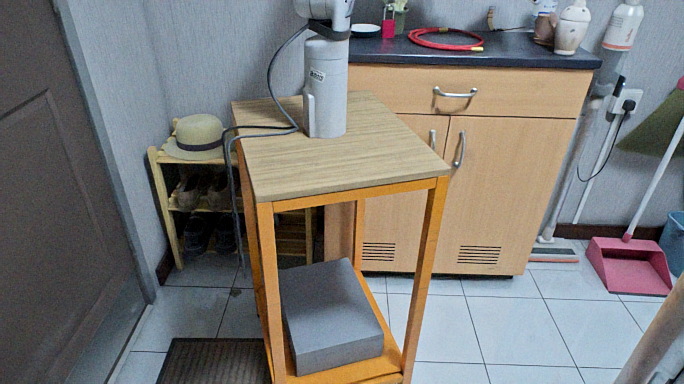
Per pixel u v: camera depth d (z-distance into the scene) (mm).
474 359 1424
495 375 1376
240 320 1540
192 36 1525
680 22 1456
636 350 609
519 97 1274
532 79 1244
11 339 927
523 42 1346
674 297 538
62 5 1040
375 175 823
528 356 1438
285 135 961
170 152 1502
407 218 1529
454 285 1706
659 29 1470
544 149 1366
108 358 1318
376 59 1212
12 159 914
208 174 1717
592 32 1482
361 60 1215
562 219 1919
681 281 531
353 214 1526
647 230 1921
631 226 1759
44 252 1021
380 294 1658
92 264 1220
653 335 570
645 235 1937
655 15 1446
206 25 1503
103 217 1268
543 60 1201
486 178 1430
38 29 978
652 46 1502
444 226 1544
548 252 1803
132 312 1461
